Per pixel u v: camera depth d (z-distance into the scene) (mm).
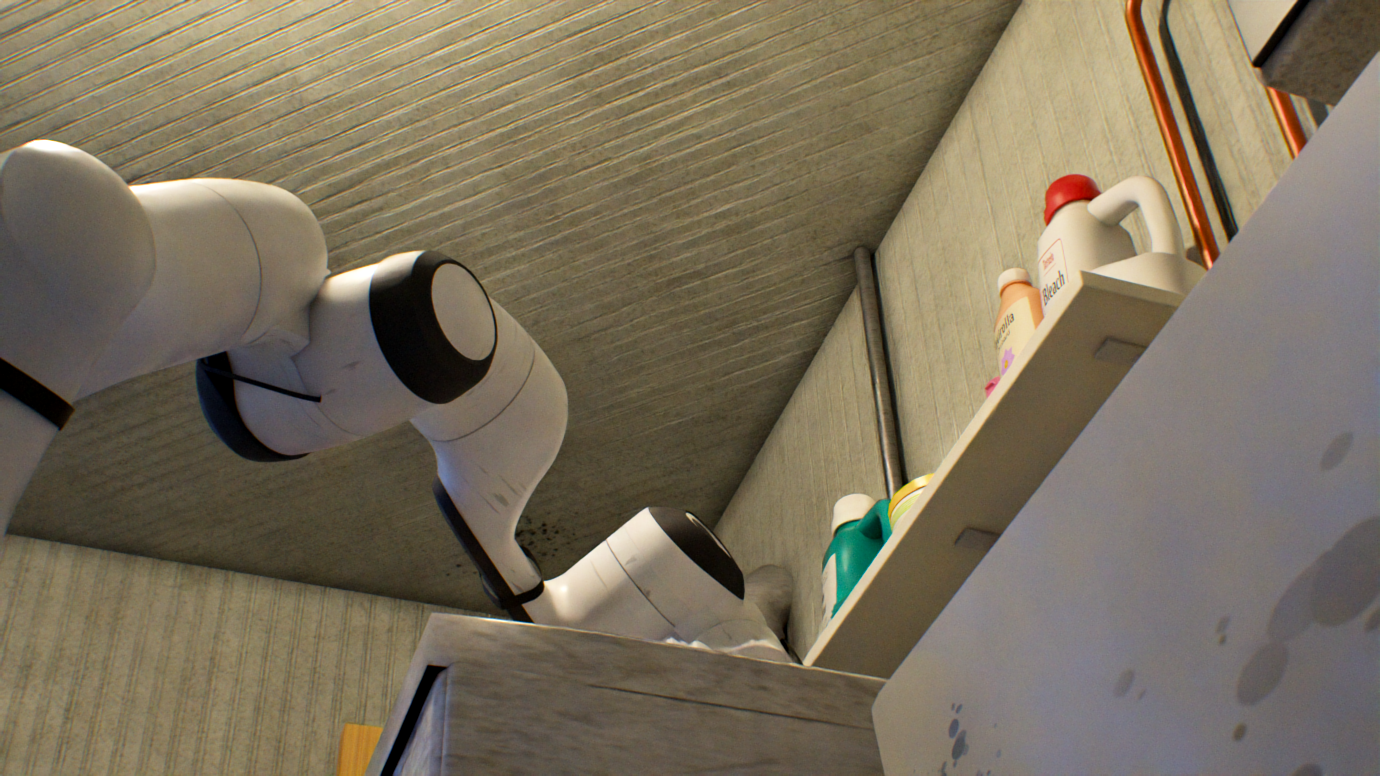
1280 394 543
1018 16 2236
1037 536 668
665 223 2496
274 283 1101
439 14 2218
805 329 2667
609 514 2986
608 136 2375
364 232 2488
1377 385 503
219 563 3049
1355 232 521
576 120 2352
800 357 2713
